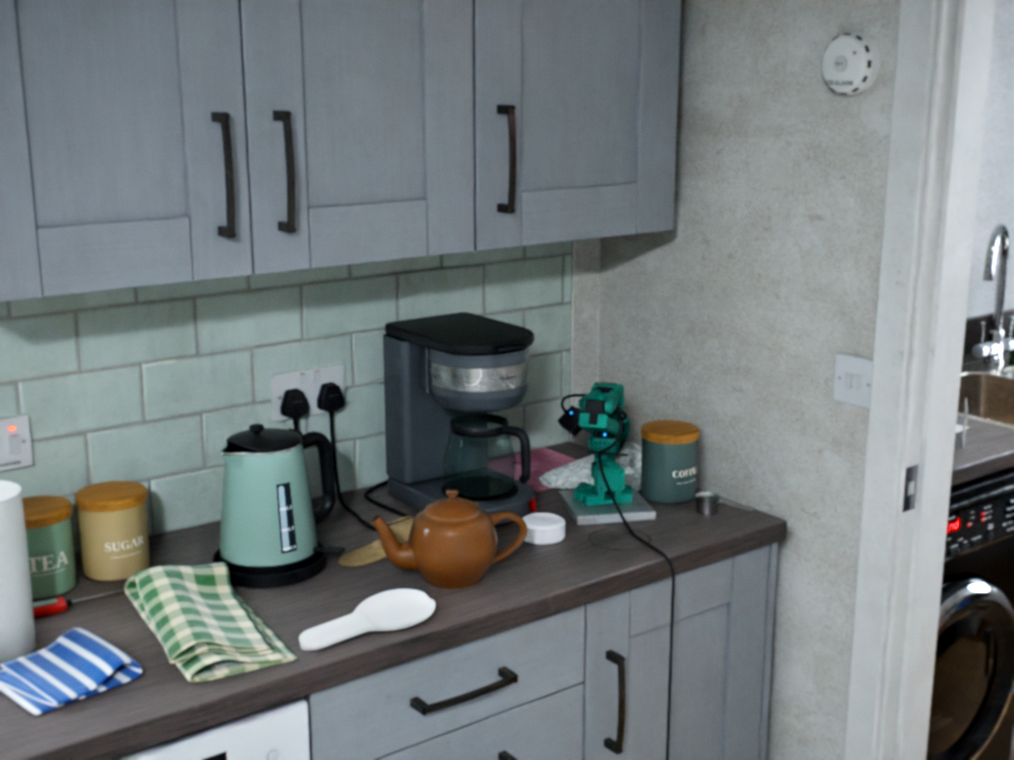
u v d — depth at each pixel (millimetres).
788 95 2220
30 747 1519
